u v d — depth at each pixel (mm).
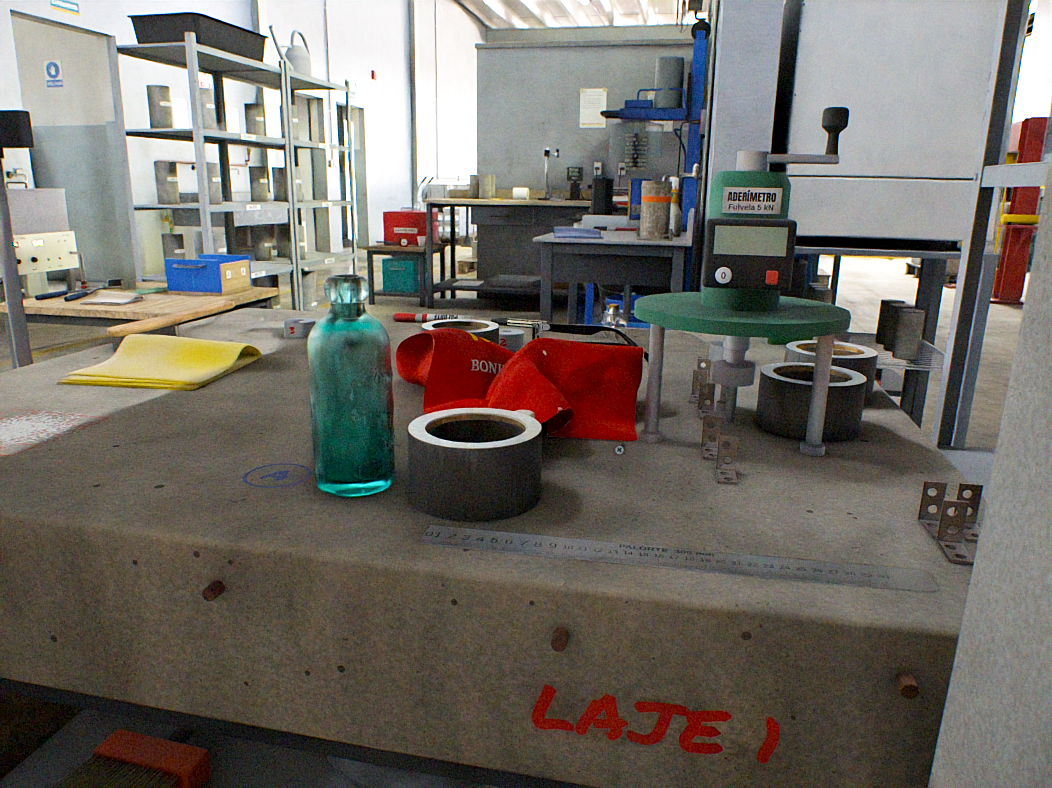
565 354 780
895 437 751
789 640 441
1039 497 287
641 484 622
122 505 565
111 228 7387
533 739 499
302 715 536
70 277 5541
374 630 503
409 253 6152
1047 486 282
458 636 490
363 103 11402
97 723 1058
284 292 6990
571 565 487
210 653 540
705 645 454
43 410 798
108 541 533
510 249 6590
